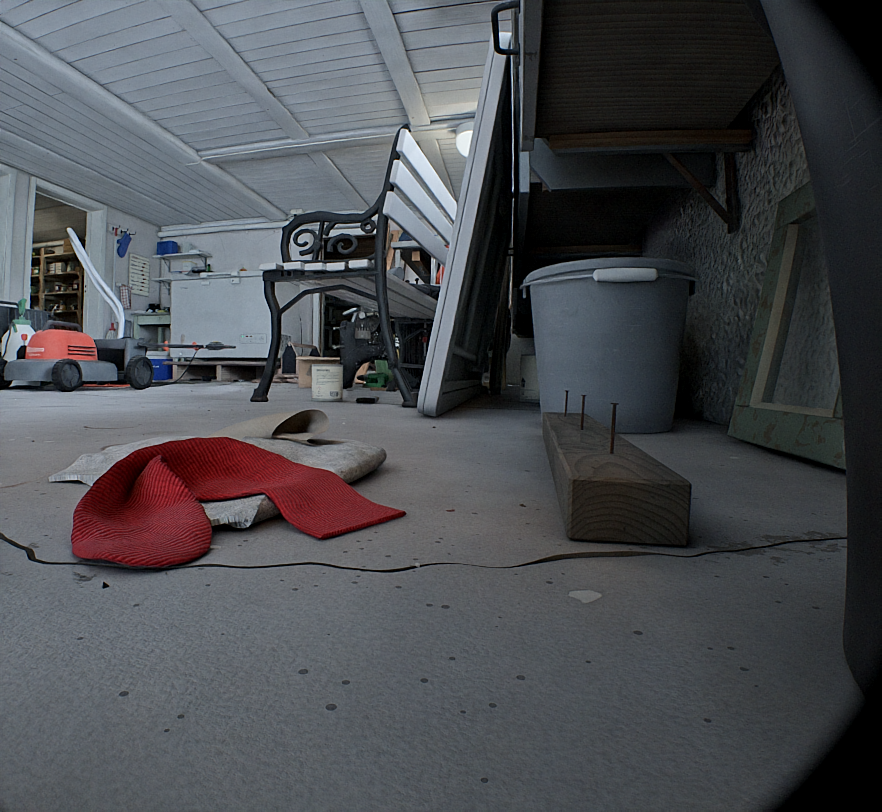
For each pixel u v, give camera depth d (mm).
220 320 4995
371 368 6336
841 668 124
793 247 599
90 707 117
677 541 242
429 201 1604
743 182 821
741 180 828
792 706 112
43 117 3318
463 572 217
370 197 5137
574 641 156
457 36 2574
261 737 111
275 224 5700
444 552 242
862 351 115
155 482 293
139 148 3938
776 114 683
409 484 394
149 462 303
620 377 758
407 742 111
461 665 144
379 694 130
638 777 96
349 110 3402
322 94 3191
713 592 188
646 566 220
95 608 173
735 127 770
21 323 2328
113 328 5347
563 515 287
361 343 2915
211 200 5241
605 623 168
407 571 218
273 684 133
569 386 802
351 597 191
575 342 786
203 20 2391
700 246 1053
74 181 4576
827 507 308
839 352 136
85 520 244
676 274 748
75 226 6051
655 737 108
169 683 131
